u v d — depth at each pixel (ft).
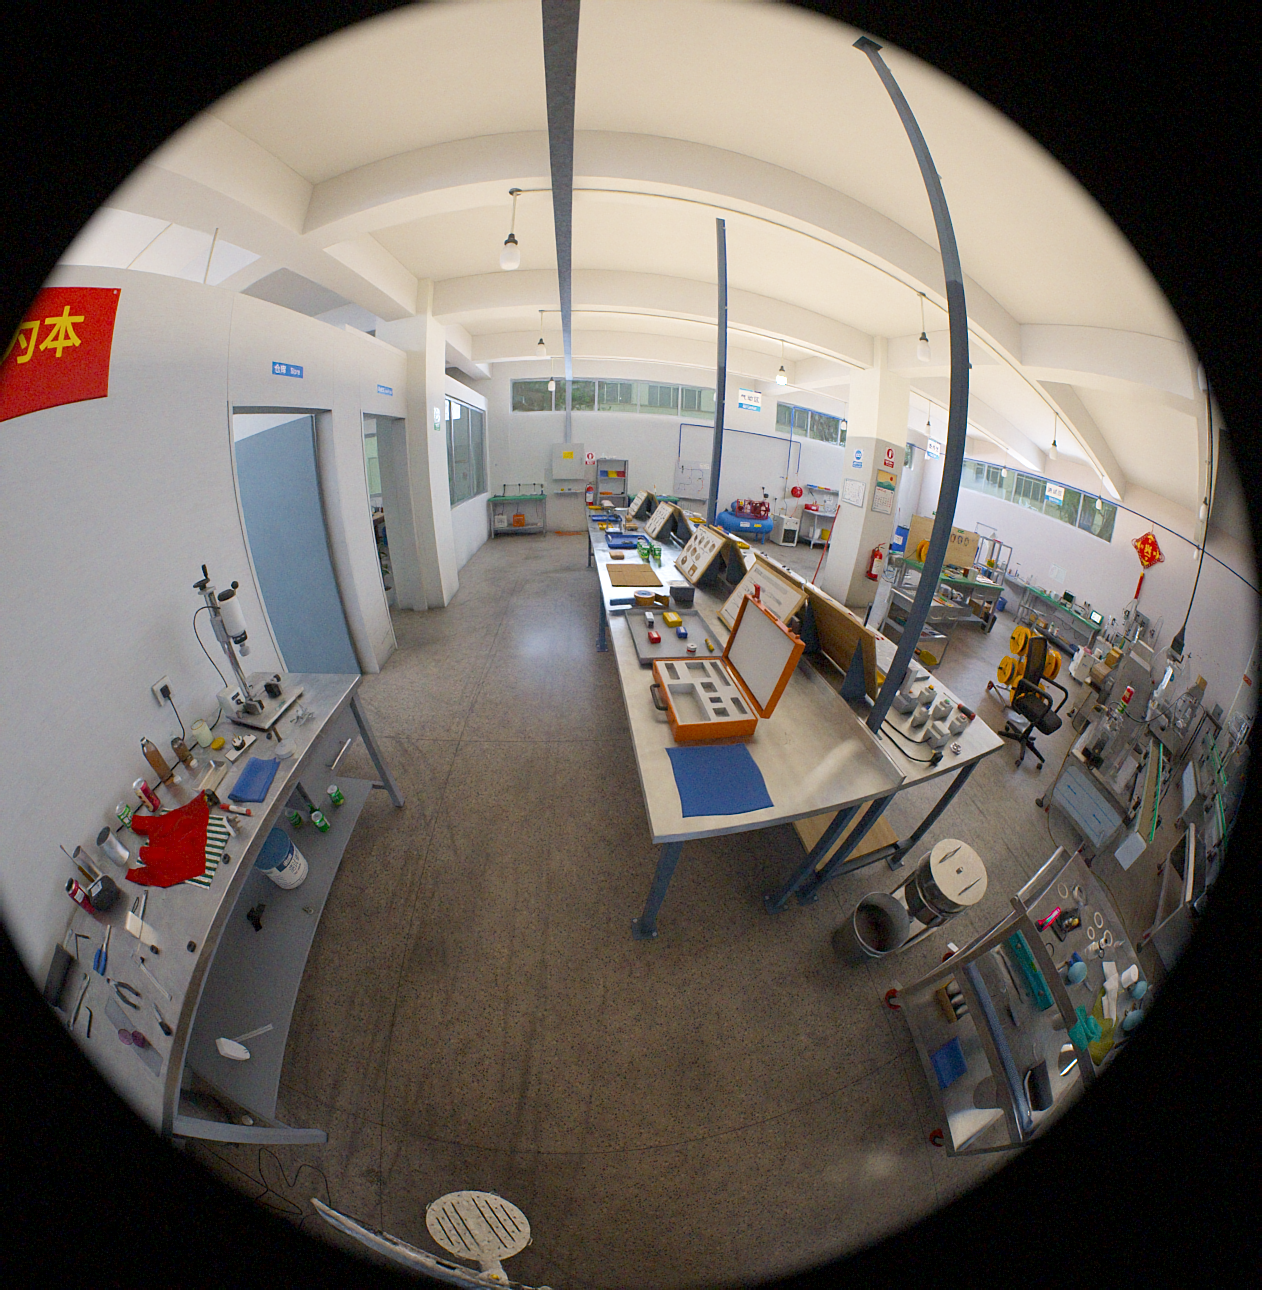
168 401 1.851
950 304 1.292
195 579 3.095
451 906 4.060
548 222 5.352
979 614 13.004
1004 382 6.557
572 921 4.050
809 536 24.600
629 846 5.153
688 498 23.155
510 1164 1.049
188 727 2.889
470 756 6.711
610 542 10.057
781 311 8.790
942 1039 1.296
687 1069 2.216
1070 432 4.624
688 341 14.736
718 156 2.461
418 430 9.922
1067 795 3.301
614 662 9.896
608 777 6.417
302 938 2.660
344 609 8.052
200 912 1.235
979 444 16.060
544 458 21.982
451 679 8.968
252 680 4.054
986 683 8.676
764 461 22.728
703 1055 2.355
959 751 2.822
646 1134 1.491
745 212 3.353
